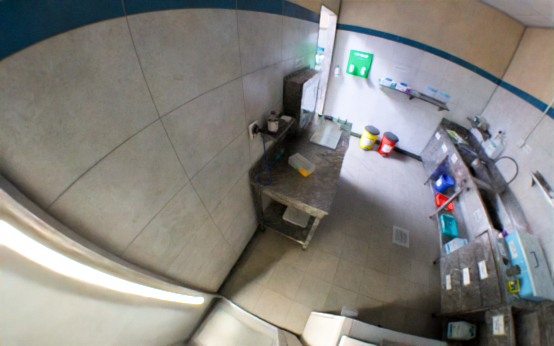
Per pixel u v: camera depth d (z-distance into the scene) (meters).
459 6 0.997
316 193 1.144
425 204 2.059
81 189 0.273
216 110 0.664
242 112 0.841
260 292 1.385
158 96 0.408
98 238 0.332
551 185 0.482
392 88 2.105
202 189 0.755
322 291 1.387
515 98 0.952
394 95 2.337
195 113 0.568
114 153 0.340
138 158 0.415
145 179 0.459
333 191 1.157
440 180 1.959
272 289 1.408
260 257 1.633
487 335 0.431
